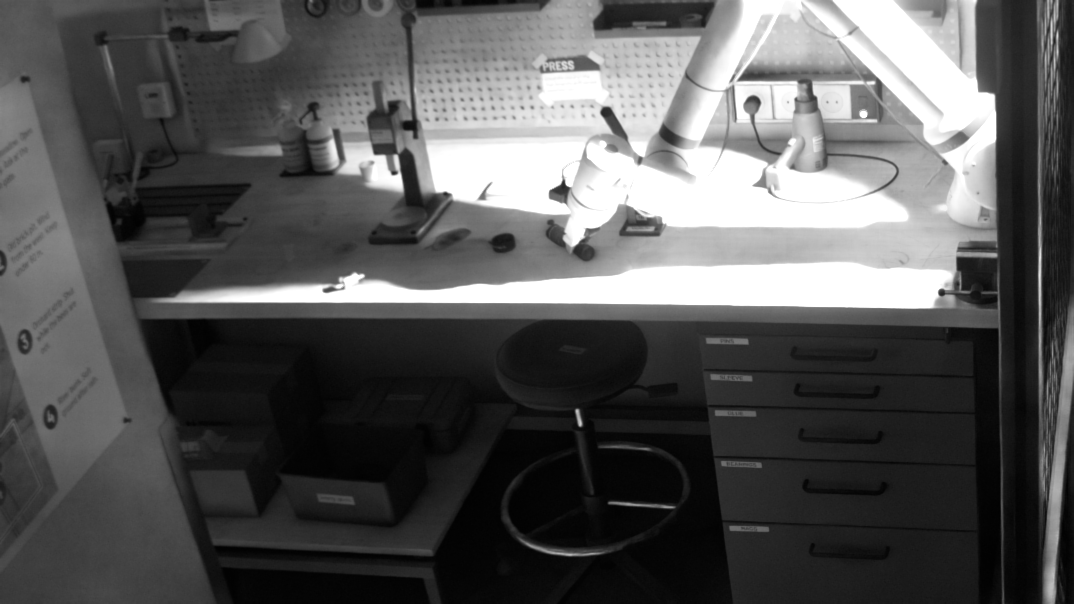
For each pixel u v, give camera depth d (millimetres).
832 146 3810
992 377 3666
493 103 3846
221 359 4162
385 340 4315
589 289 3287
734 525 3566
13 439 1842
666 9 3661
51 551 1932
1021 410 1636
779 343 3286
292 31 3780
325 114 3935
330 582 4034
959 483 3434
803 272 3304
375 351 4339
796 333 3268
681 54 3726
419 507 3930
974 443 3372
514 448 4471
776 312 3211
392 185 3766
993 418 3736
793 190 3622
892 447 3401
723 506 3540
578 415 3721
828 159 3750
